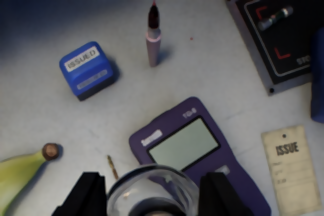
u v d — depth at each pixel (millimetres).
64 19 425
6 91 432
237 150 408
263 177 406
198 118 365
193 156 365
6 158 433
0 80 433
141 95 418
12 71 432
